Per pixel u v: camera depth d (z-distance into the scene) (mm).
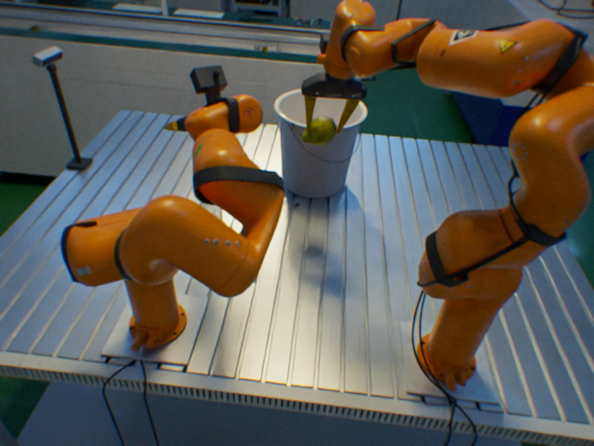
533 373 975
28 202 2637
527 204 621
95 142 1624
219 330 1014
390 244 1278
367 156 1656
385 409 893
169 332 976
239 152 628
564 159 538
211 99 971
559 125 543
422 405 905
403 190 1495
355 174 1556
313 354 979
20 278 1103
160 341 961
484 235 668
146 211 531
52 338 975
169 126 1039
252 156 1611
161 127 1740
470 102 3441
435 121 3786
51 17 2464
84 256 665
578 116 554
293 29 2529
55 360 938
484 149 1746
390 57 789
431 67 667
